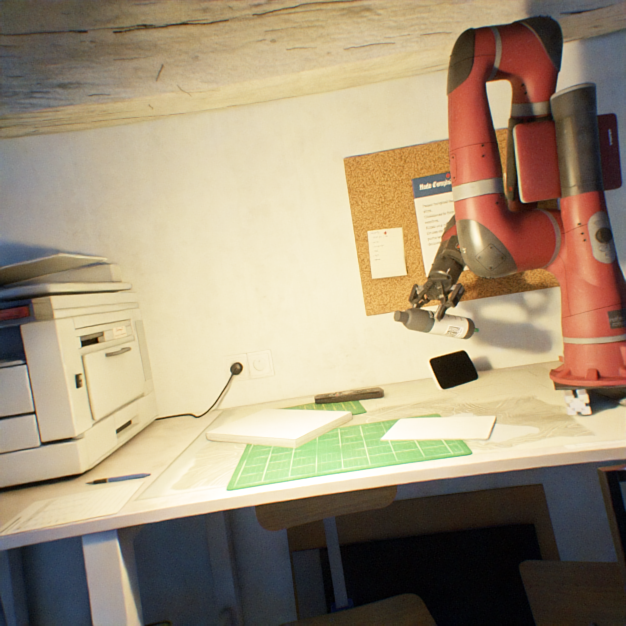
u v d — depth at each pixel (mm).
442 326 1360
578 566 1465
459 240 1256
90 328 1376
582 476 1748
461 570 1715
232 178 1722
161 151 1723
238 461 1176
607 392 1289
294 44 1497
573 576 1427
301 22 1492
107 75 1515
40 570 1816
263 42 1498
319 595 1737
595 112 1198
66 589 1818
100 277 1609
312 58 1501
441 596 1710
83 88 1521
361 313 1736
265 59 1502
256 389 1761
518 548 1713
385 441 1143
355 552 1737
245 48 1500
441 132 1695
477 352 1733
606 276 1193
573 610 1303
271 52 1500
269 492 981
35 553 1813
